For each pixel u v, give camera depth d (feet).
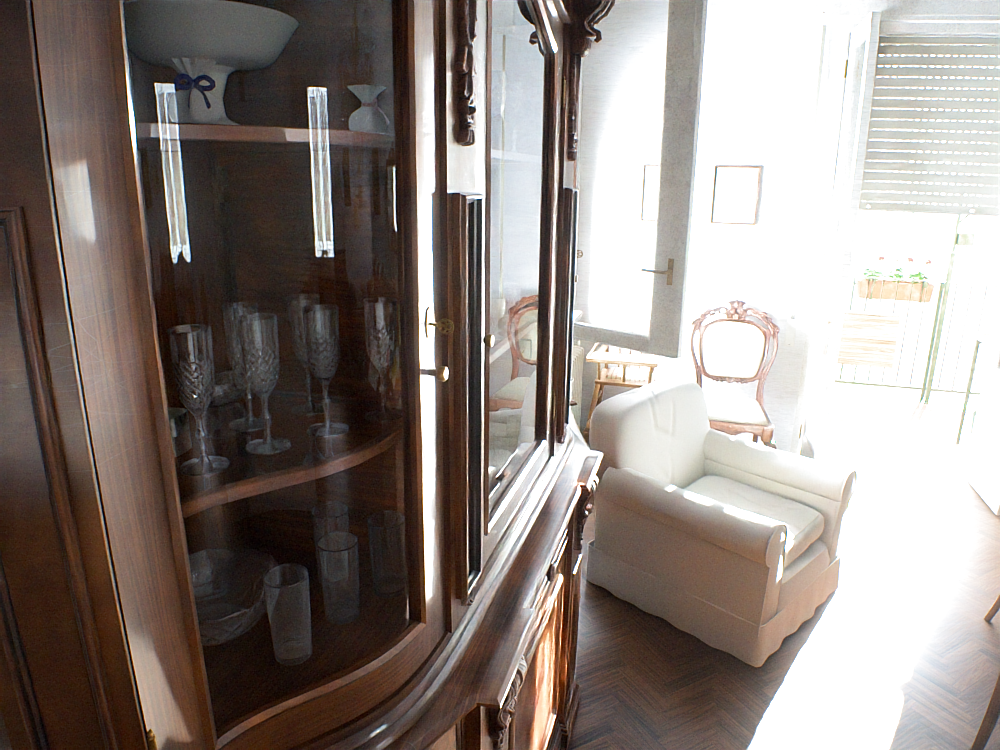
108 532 2.163
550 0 4.988
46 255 1.876
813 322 14.191
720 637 8.808
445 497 3.726
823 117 13.139
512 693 3.980
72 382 1.984
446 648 3.910
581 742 7.389
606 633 9.237
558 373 6.354
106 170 2.045
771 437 12.905
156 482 2.367
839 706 7.864
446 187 3.272
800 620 9.295
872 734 7.428
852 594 10.086
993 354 13.190
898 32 12.403
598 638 9.134
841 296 12.233
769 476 10.318
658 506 9.049
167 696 2.495
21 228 1.821
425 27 2.950
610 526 9.922
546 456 6.331
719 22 13.226
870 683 8.228
